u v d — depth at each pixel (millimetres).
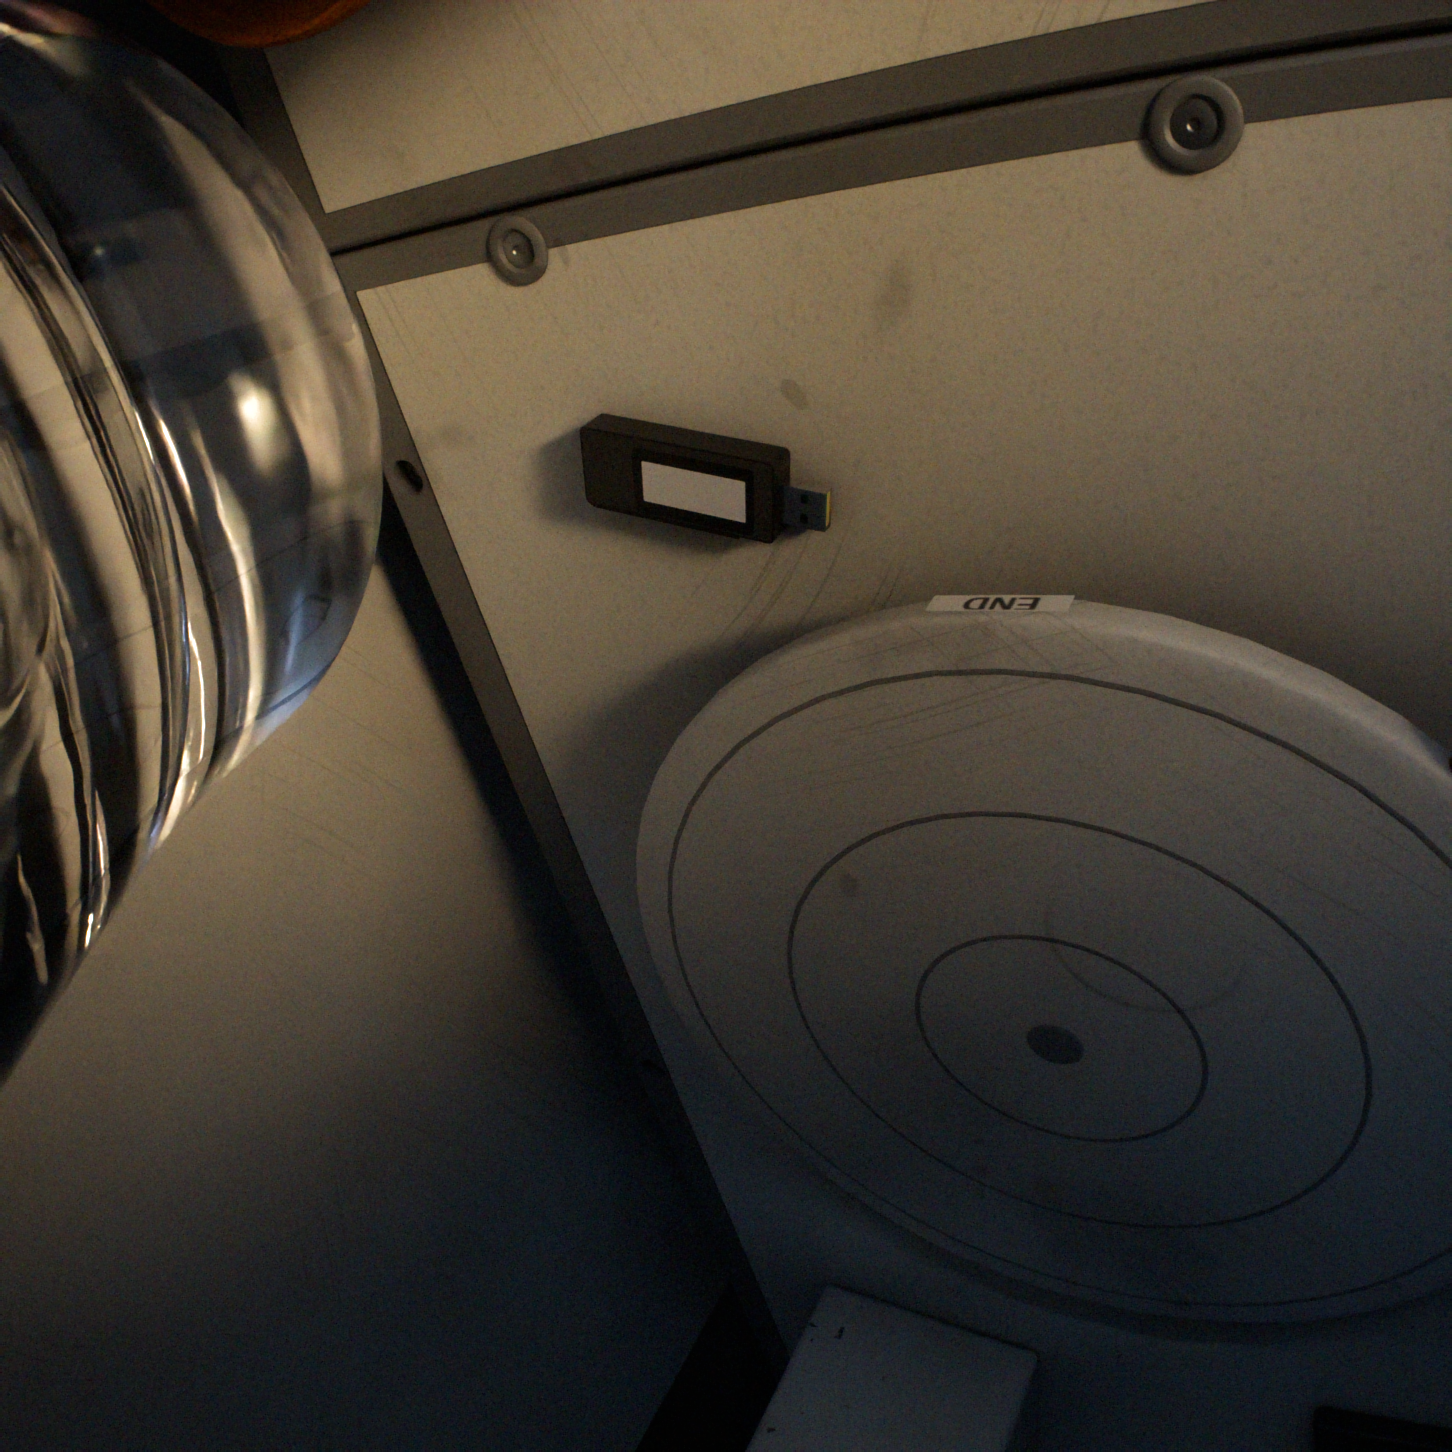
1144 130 242
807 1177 547
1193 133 238
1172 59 232
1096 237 260
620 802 451
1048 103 248
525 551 399
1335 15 214
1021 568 318
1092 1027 356
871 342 300
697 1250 701
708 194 296
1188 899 312
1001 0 240
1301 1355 459
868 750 334
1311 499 271
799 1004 416
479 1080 530
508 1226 552
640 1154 643
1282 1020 321
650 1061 562
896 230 280
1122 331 270
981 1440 516
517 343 351
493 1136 540
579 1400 607
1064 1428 582
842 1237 566
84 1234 369
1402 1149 327
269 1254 434
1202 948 319
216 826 408
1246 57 235
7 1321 346
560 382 352
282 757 430
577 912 506
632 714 420
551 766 458
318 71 326
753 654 379
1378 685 289
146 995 387
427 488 402
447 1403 521
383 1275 485
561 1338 591
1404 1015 300
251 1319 427
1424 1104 314
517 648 428
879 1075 419
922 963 374
